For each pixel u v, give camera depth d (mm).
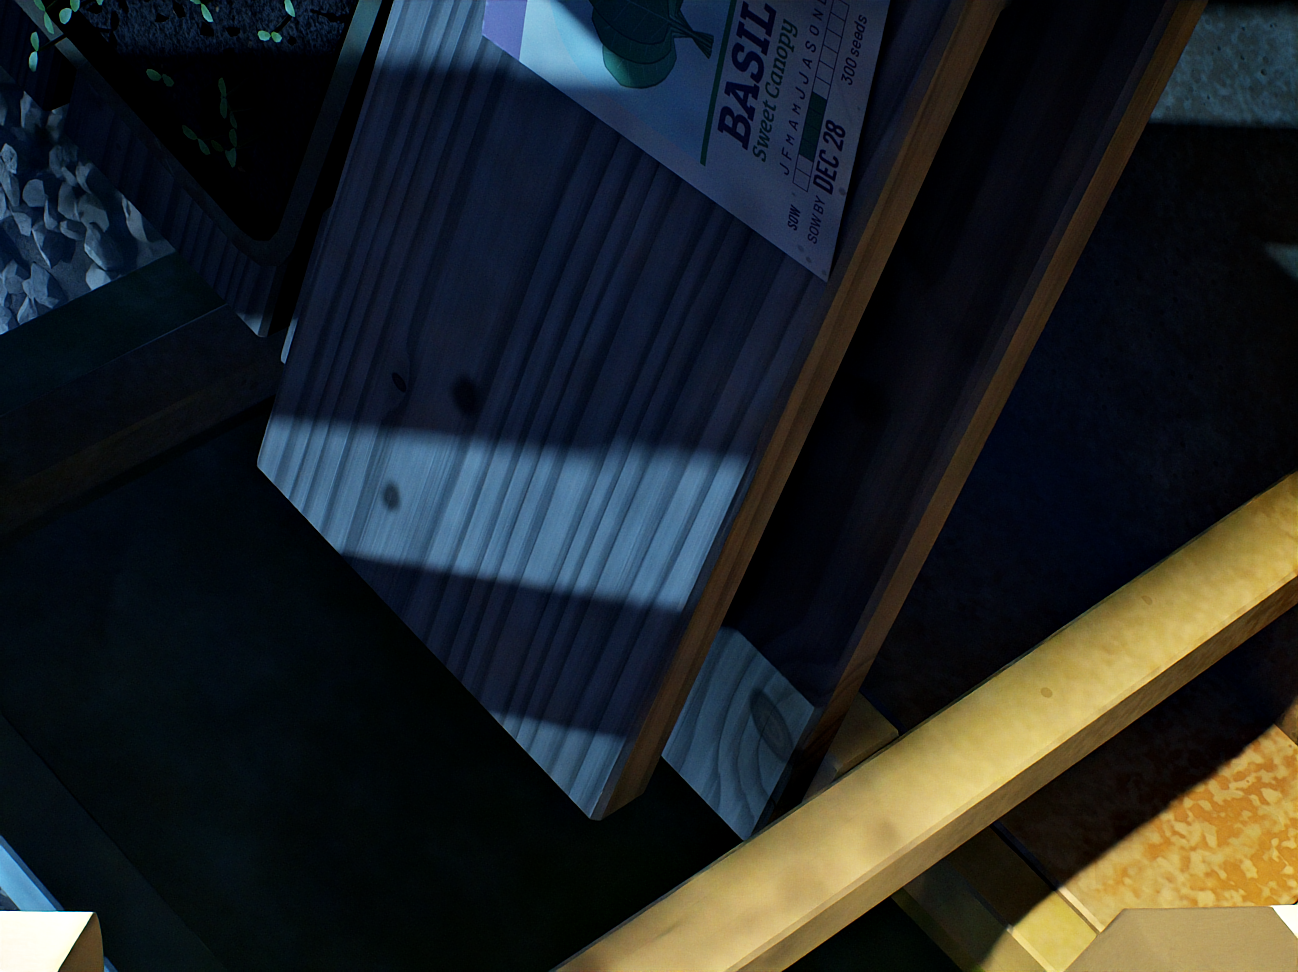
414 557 968
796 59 785
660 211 841
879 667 1225
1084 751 1060
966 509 1282
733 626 984
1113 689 1048
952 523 1276
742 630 982
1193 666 1084
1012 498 1291
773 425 845
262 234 972
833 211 797
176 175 985
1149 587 1077
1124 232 1217
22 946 95
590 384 885
